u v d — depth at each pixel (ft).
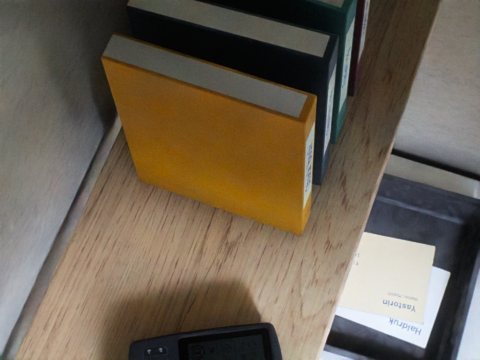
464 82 4.214
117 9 2.971
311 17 2.543
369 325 4.505
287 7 2.546
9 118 2.486
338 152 3.095
